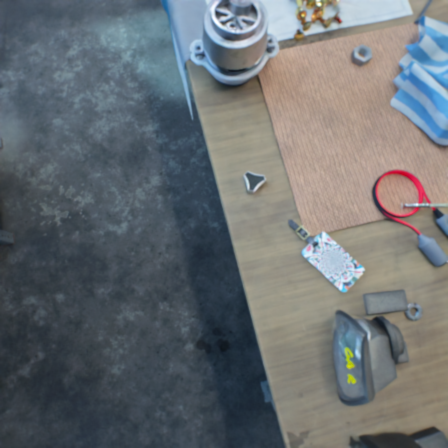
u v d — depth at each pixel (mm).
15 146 1451
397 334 472
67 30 1564
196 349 1294
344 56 634
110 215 1394
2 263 1354
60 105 1489
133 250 1366
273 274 559
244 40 504
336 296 553
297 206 577
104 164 1437
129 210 1399
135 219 1391
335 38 647
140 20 1576
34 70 1523
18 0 1593
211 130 609
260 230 573
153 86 1510
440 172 590
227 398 1261
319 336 541
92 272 1349
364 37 642
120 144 1455
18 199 1405
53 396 1258
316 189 583
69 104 1491
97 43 1551
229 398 1261
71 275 1346
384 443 461
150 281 1342
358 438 512
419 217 579
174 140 1460
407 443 463
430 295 554
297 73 626
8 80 1513
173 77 1519
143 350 1292
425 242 548
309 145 599
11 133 1463
